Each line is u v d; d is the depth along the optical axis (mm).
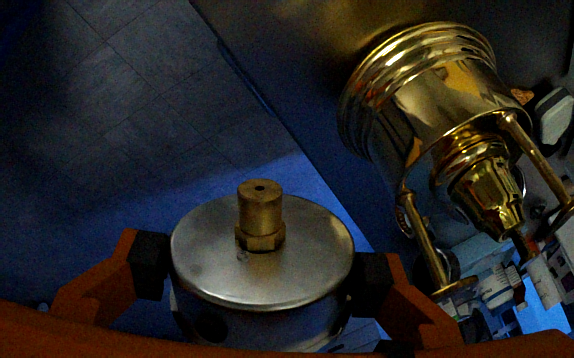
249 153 1627
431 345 87
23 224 1570
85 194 1540
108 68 1100
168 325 3239
